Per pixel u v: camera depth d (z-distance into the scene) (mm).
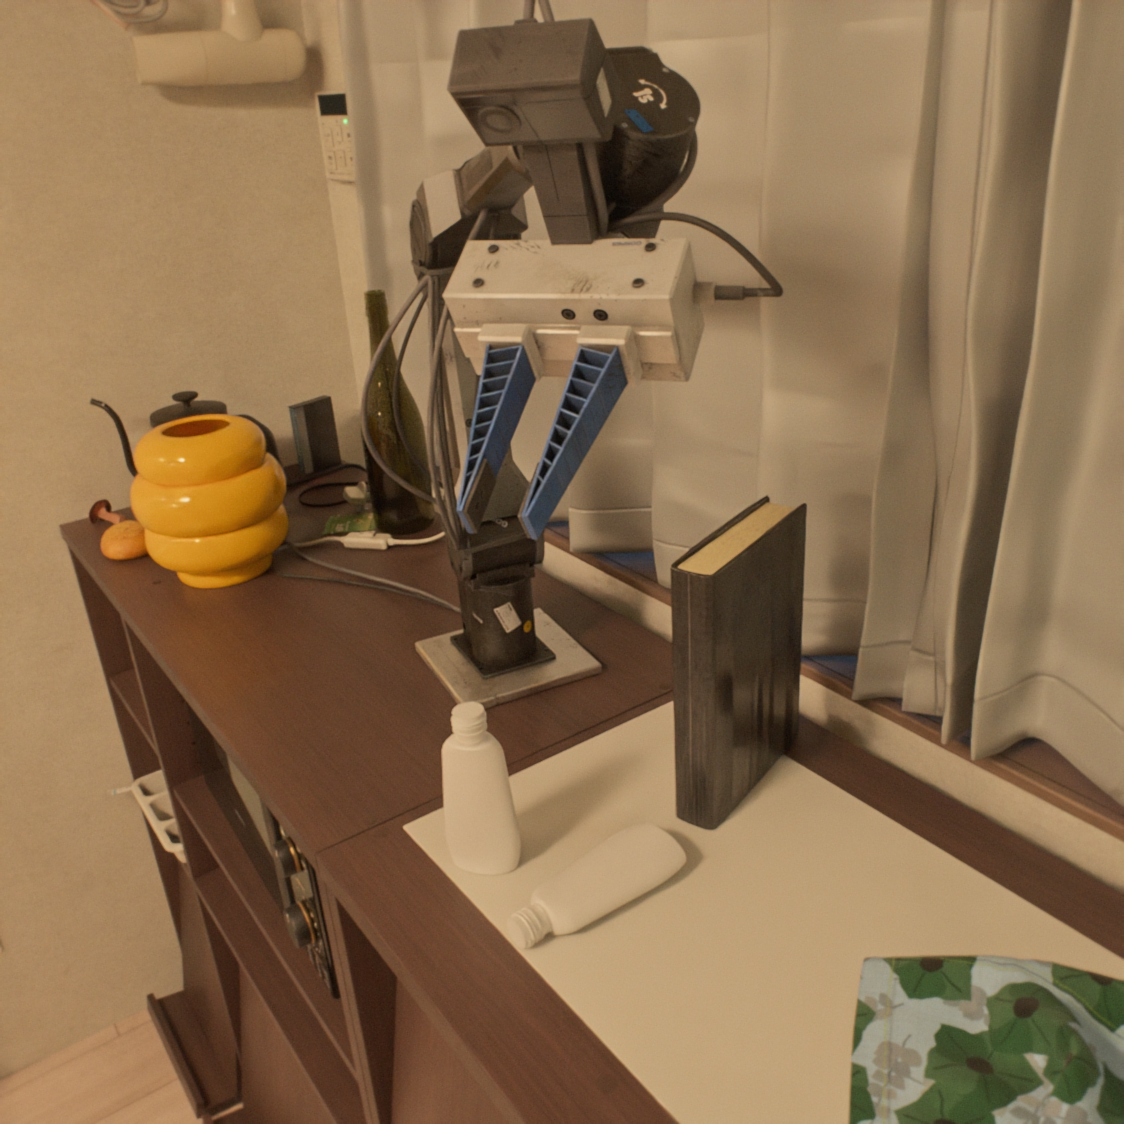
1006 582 762
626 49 551
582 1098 609
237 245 1530
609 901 724
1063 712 822
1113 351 716
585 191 529
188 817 1417
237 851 1261
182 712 1364
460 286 555
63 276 1413
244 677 1075
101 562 1369
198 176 1471
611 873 738
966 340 719
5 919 1645
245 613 1207
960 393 774
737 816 825
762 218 845
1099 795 800
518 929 704
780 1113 591
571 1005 668
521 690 1001
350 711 1003
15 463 1450
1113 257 690
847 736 997
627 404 1141
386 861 806
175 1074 1711
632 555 1247
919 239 746
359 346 1653
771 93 810
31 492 1473
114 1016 1811
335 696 1030
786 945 702
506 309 551
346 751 943
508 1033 654
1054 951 683
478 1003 677
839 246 841
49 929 1692
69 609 1553
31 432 1449
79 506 1516
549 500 500
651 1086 611
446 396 970
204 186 1479
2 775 1573
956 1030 626
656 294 515
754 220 932
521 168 664
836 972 679
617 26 998
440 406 896
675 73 547
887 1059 614
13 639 1521
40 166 1358
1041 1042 596
